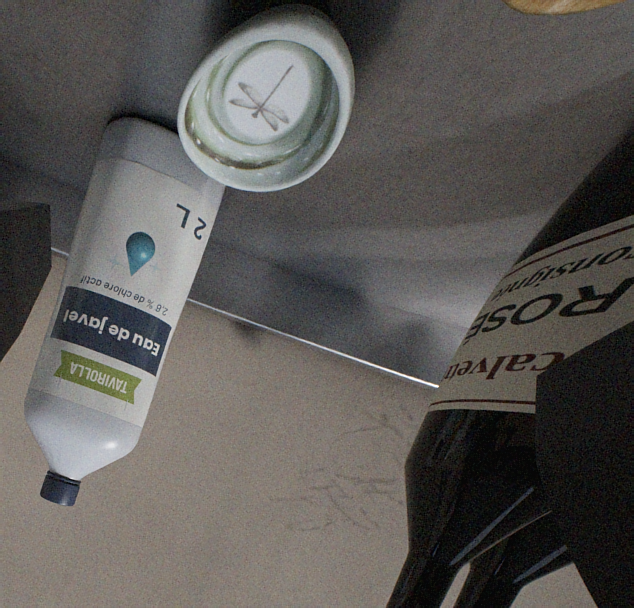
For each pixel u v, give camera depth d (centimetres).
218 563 50.7
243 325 47.1
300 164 28.7
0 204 5.8
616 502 5.7
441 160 29.1
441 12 23.8
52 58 30.3
